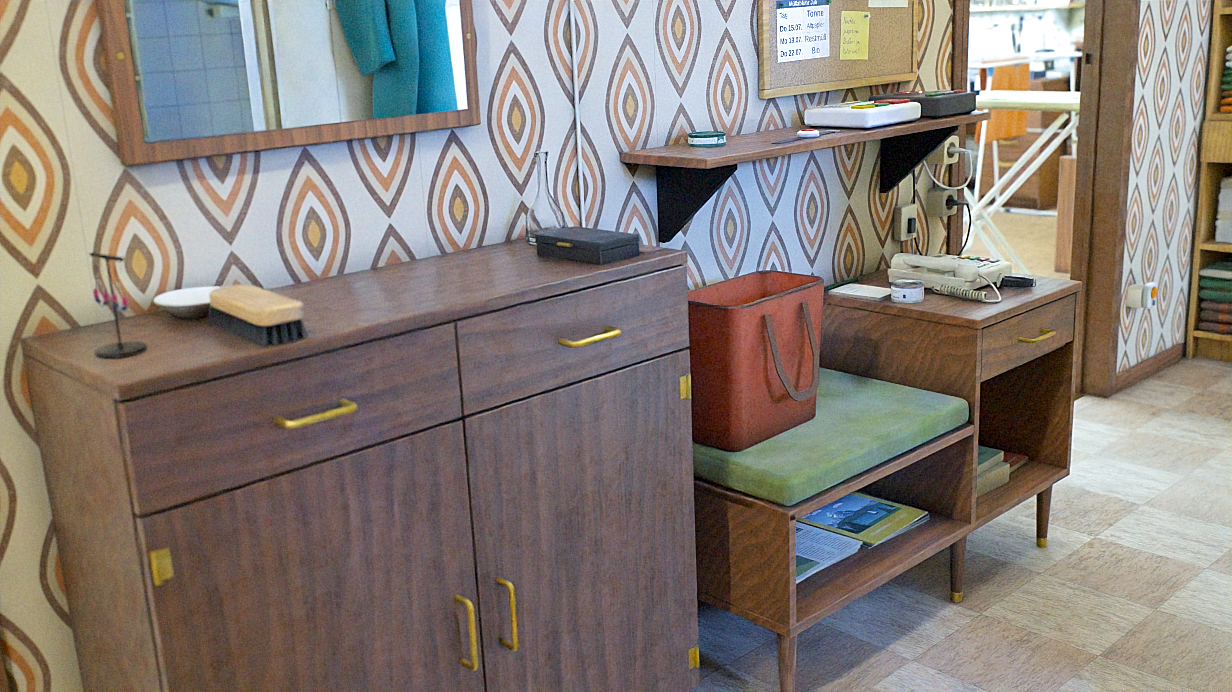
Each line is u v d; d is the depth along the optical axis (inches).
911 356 97.63
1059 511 116.66
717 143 87.54
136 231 63.87
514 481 68.15
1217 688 86.05
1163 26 143.31
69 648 65.04
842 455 83.80
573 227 76.92
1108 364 147.16
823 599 85.82
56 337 60.45
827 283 106.18
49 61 59.58
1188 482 122.04
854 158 105.92
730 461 83.56
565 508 71.23
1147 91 143.20
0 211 59.16
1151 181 147.96
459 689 67.86
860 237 108.44
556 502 70.65
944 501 98.29
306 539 59.45
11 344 60.51
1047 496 107.78
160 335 59.86
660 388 75.16
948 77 113.93
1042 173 277.79
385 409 61.40
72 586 63.12
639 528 75.93
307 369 57.96
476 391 65.23
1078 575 103.68
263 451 57.06
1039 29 290.32
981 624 96.35
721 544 85.21
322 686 61.50
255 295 59.66
